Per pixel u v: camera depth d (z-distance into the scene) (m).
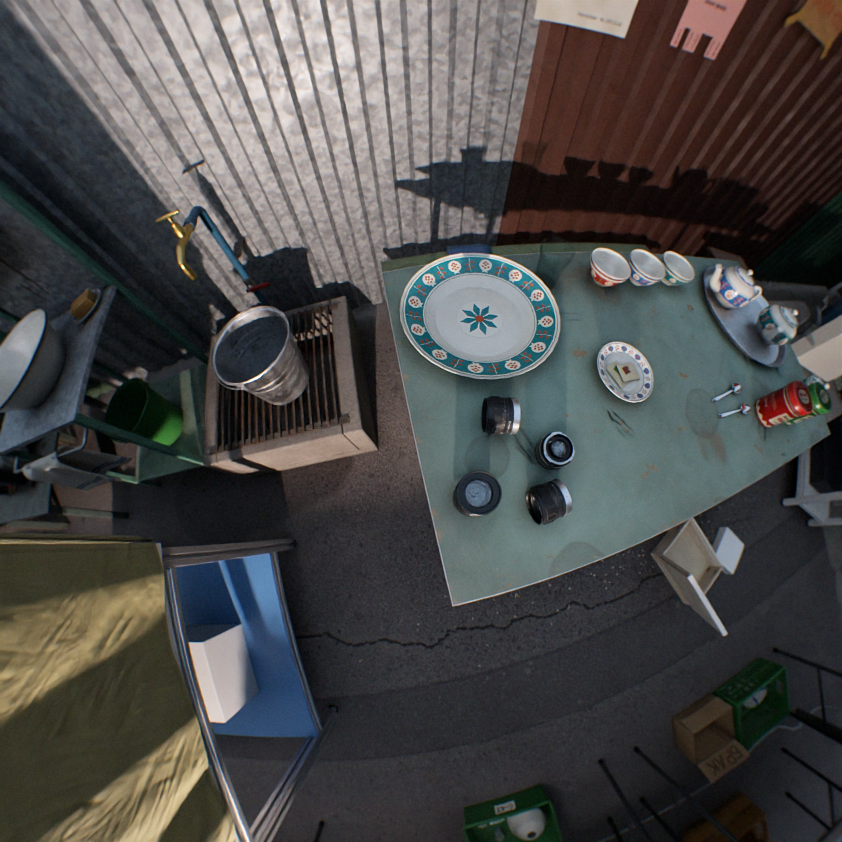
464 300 0.602
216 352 0.783
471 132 0.701
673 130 0.653
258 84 0.429
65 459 0.587
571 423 0.531
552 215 1.079
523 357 0.535
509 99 0.591
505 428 0.479
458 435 0.522
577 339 0.586
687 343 0.598
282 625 0.841
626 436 0.525
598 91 0.566
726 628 0.998
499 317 0.590
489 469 0.506
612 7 0.334
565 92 0.576
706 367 0.580
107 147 0.382
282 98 0.475
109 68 0.253
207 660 0.611
